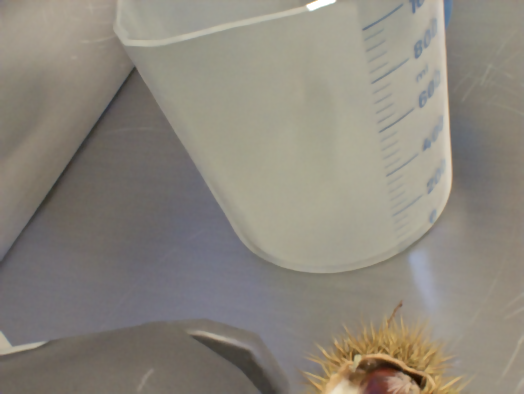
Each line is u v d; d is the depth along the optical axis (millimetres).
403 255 385
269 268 397
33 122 448
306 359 360
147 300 401
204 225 425
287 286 388
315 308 376
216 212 429
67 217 450
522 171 402
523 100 433
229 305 388
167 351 54
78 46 474
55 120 463
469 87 448
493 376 336
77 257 429
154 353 54
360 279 382
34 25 440
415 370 303
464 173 409
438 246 384
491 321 352
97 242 433
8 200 438
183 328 64
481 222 388
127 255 423
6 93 427
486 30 476
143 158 468
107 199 453
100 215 446
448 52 470
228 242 414
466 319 356
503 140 418
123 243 429
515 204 390
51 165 465
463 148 420
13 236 444
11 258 439
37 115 450
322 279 386
